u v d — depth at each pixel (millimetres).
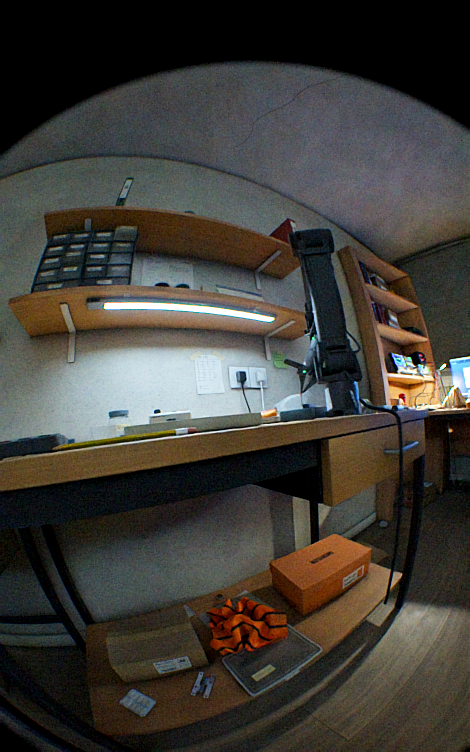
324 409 422
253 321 780
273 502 968
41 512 147
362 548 719
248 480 264
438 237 1165
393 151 406
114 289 433
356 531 1300
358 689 334
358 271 1246
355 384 371
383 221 1210
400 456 344
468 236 936
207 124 365
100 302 442
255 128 430
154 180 603
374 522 1410
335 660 475
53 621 412
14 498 132
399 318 1687
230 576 855
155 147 469
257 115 316
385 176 682
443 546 894
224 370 850
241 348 889
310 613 579
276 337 971
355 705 279
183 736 211
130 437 227
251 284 915
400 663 372
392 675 339
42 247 415
